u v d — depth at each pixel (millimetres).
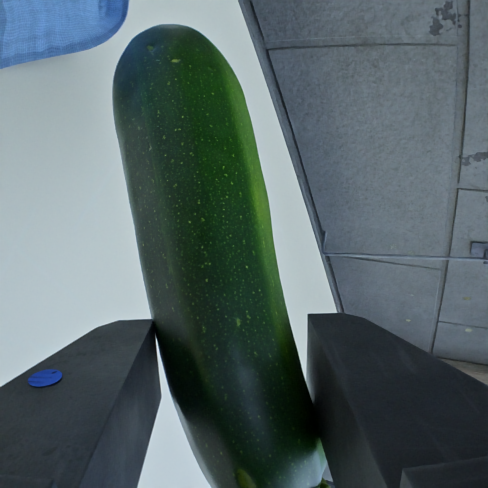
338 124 539
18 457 58
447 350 1029
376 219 682
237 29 347
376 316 994
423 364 87
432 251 702
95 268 239
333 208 697
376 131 527
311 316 116
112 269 252
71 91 204
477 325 865
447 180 553
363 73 459
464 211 590
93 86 217
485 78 403
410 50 412
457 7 352
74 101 207
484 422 65
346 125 536
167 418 324
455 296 797
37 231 199
